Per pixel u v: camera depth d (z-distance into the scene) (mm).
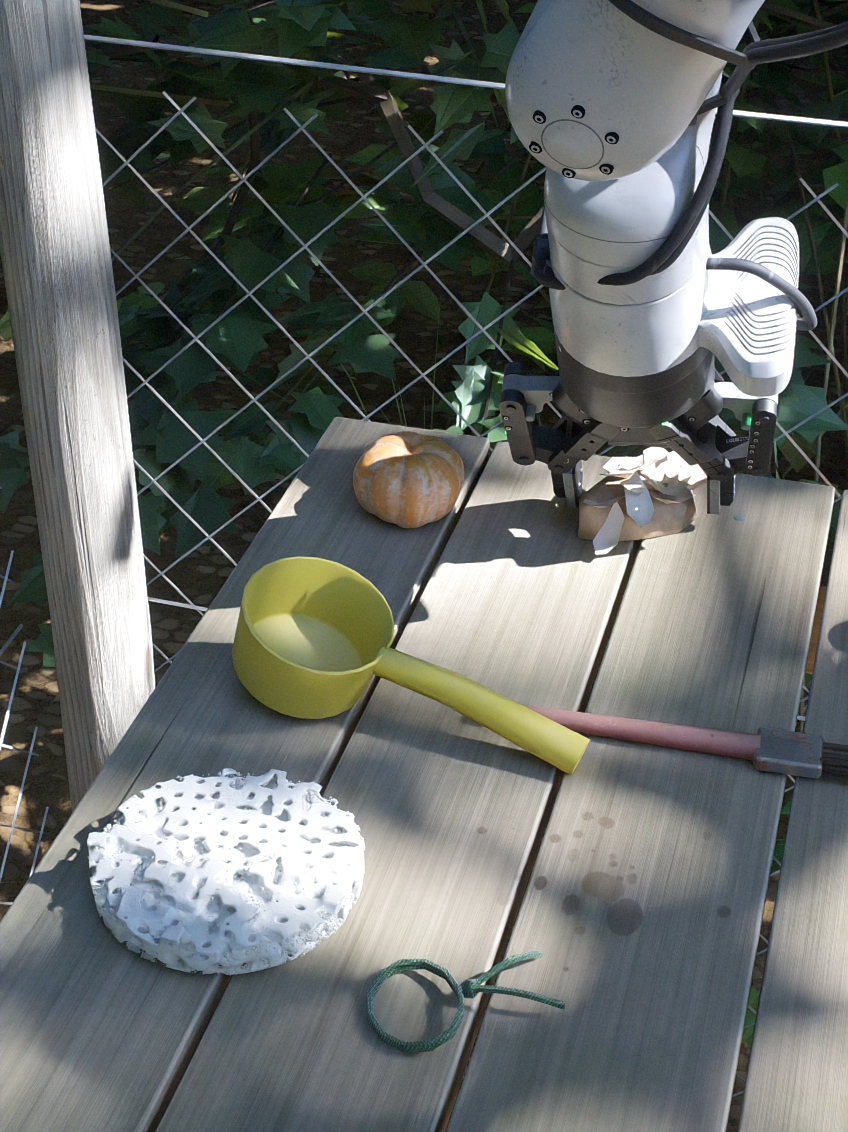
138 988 708
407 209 2321
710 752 826
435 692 821
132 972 715
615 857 772
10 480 1901
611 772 819
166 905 716
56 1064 676
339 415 1814
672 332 813
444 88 1486
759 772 820
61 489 1305
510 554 971
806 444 1727
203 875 727
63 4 1127
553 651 898
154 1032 689
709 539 983
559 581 949
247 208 2491
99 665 1393
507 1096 665
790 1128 655
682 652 896
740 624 916
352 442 1068
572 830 786
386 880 761
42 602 1753
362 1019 697
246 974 716
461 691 818
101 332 1250
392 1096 666
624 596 937
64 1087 667
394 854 774
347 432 1078
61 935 732
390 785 812
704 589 942
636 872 765
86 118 1179
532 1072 675
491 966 725
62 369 1251
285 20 1455
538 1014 698
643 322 803
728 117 739
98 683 1402
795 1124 657
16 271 1218
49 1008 699
